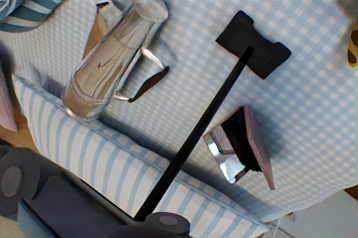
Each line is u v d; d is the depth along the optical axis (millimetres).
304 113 386
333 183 449
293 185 503
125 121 656
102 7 391
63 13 498
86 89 473
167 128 589
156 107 557
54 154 686
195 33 387
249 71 386
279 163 482
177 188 585
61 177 76
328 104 355
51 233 61
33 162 73
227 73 410
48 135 666
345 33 279
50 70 676
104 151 613
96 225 63
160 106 549
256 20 327
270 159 490
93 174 654
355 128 356
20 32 492
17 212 67
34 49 647
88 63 445
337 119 363
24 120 1096
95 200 72
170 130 588
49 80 716
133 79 532
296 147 441
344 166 406
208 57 406
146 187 595
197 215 575
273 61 344
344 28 275
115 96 507
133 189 613
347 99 333
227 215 560
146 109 579
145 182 593
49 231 62
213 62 408
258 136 424
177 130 575
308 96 364
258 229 548
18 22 468
